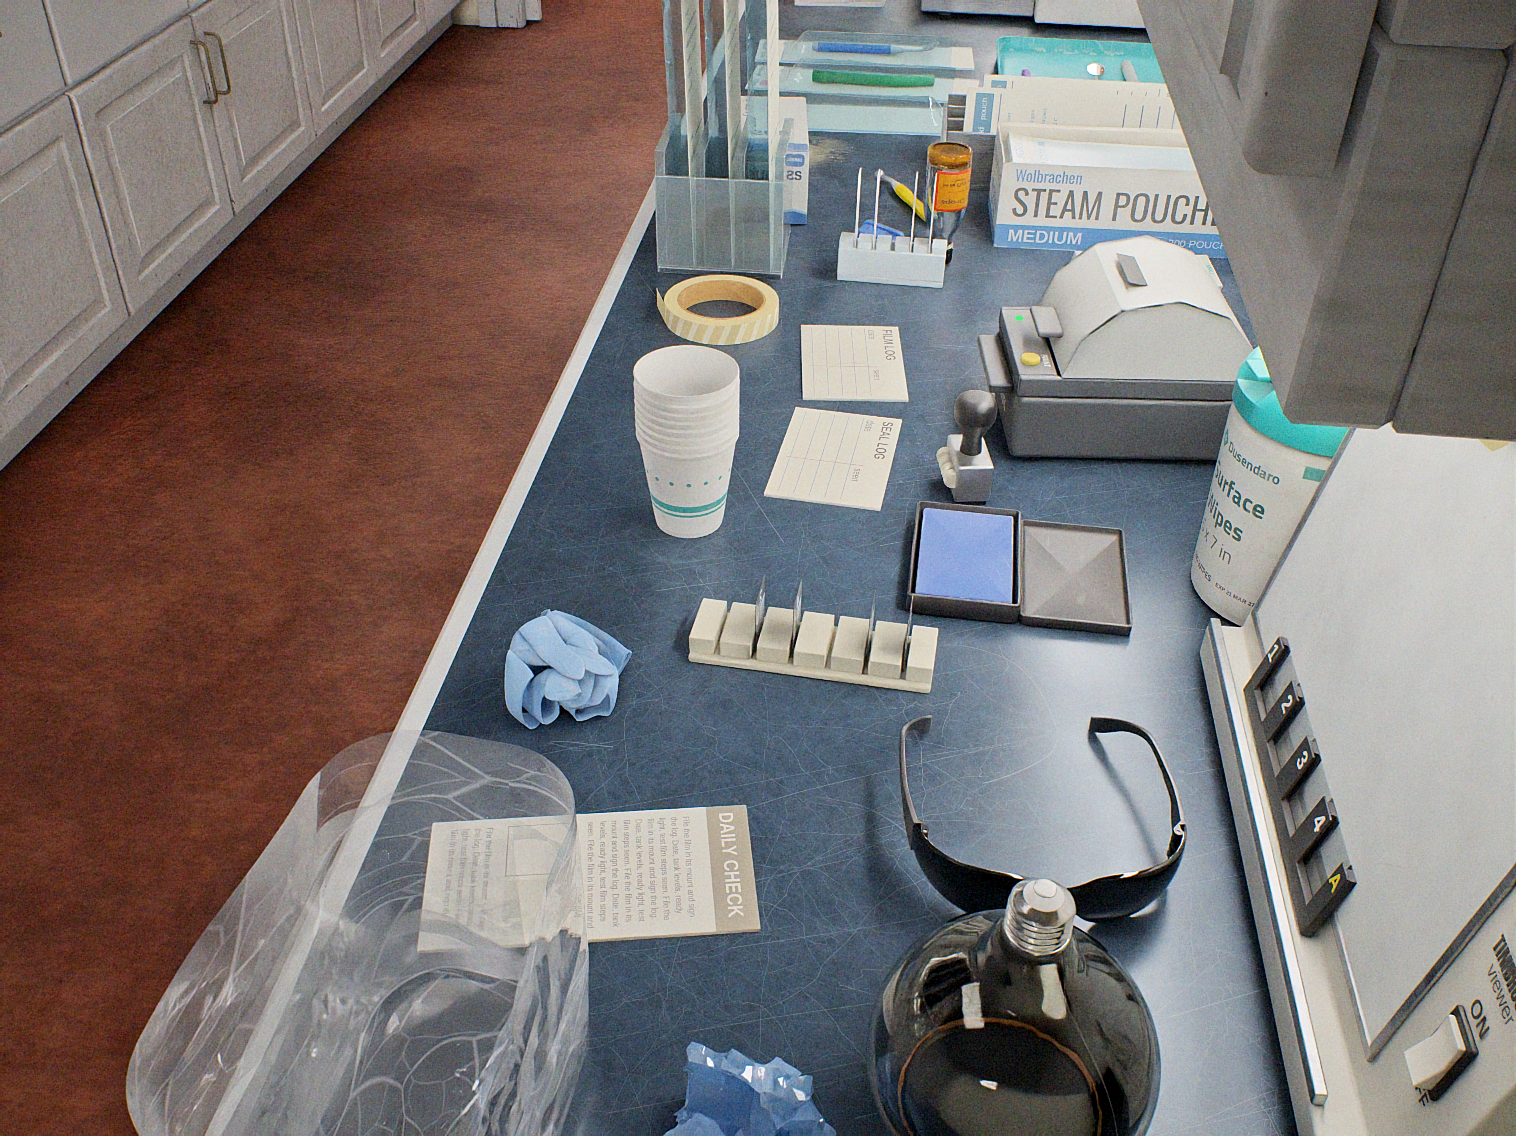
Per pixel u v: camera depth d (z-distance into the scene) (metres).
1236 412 0.861
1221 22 0.230
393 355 2.967
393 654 2.195
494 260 3.349
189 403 2.797
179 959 1.728
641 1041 0.658
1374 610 0.693
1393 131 0.218
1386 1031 0.591
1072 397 1.032
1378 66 0.215
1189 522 1.005
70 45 2.553
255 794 1.952
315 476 2.593
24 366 2.505
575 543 0.974
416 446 2.681
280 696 2.113
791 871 0.742
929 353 1.202
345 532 2.453
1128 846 0.759
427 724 0.827
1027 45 1.870
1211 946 0.706
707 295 1.272
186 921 1.775
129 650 2.193
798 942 0.705
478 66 4.514
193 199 3.042
